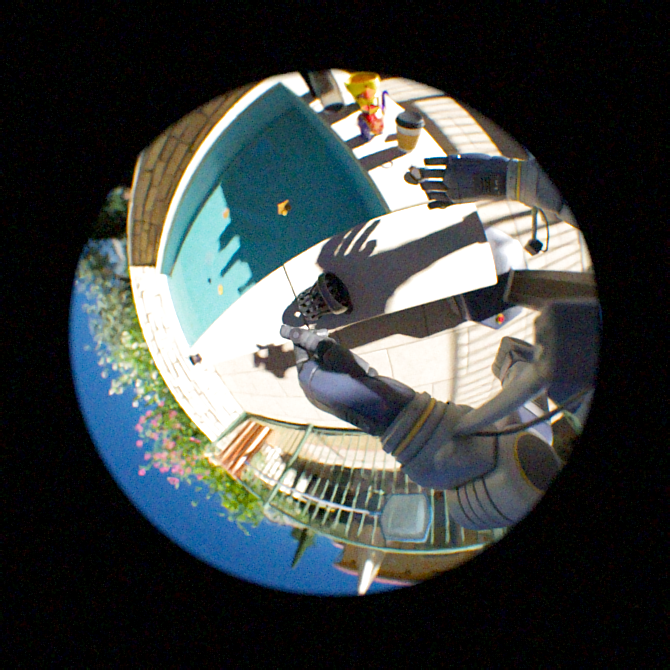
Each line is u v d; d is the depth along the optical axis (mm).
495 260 334
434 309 731
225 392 2132
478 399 797
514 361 113
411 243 264
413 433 65
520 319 487
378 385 92
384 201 242
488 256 198
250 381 1696
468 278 242
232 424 1957
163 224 732
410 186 201
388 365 964
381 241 285
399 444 68
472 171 55
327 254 336
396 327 852
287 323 457
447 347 776
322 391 106
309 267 364
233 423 1983
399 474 1685
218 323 616
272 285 422
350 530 1783
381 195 236
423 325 789
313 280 375
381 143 156
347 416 101
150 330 1088
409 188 205
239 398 2160
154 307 1170
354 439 1478
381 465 1644
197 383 1690
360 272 330
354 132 151
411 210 230
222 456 1207
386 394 87
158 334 1213
